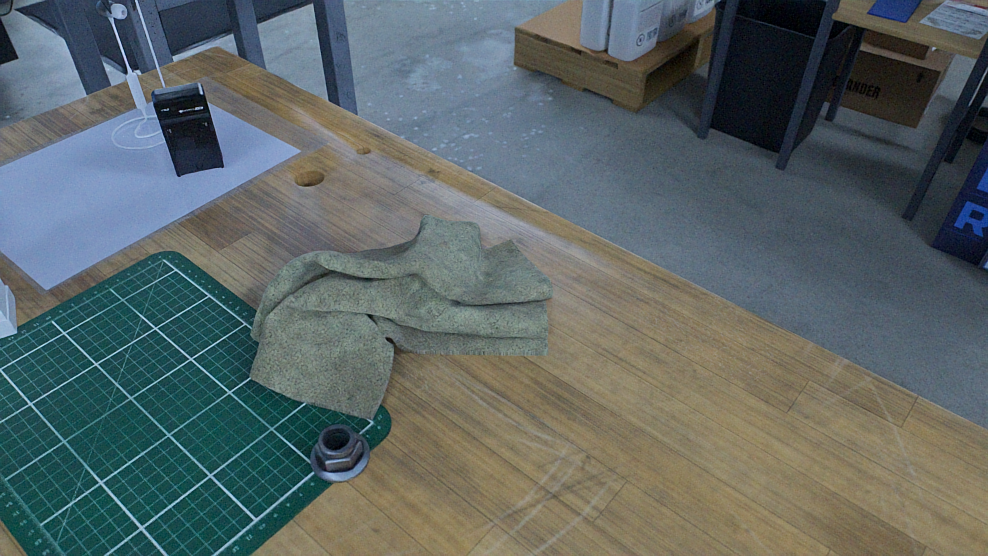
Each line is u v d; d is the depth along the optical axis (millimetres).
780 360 579
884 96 2376
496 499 487
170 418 530
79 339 585
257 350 578
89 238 682
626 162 2219
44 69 2627
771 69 2116
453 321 574
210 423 527
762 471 504
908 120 2372
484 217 710
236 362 569
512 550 461
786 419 537
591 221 2007
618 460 510
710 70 2254
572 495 490
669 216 2026
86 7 3007
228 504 480
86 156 782
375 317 580
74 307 612
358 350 558
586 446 518
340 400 537
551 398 549
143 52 936
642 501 487
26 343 582
